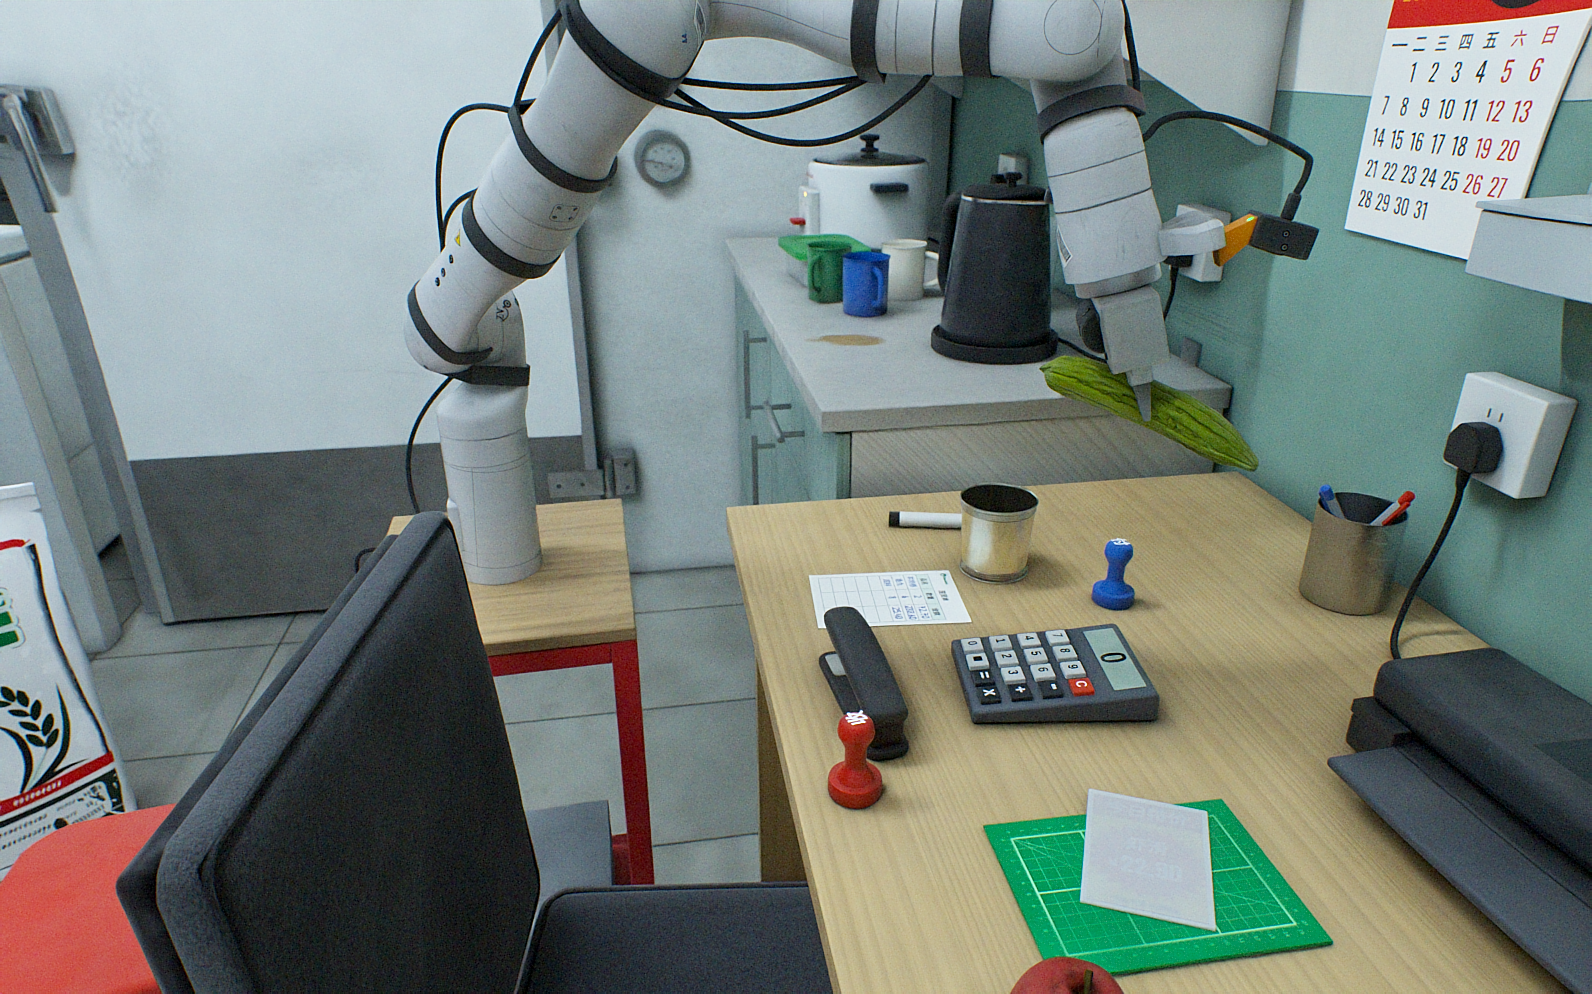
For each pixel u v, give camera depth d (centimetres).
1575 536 84.8
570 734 204.5
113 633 235.4
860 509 121.2
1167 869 67.4
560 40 214.5
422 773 74.9
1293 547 111.8
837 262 172.4
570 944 99.0
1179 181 141.3
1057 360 84.3
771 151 230.4
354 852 62.1
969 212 138.1
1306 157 71.4
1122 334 72.0
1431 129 95.9
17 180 208.8
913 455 128.4
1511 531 90.7
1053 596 102.0
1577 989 56.4
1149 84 147.4
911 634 95.4
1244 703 85.4
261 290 216.4
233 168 206.3
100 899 105.9
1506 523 91.2
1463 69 92.2
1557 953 58.0
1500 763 66.6
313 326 221.0
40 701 163.9
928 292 182.1
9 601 158.3
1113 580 99.5
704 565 269.2
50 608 162.0
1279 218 72.1
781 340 153.6
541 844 141.1
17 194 209.7
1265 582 104.6
